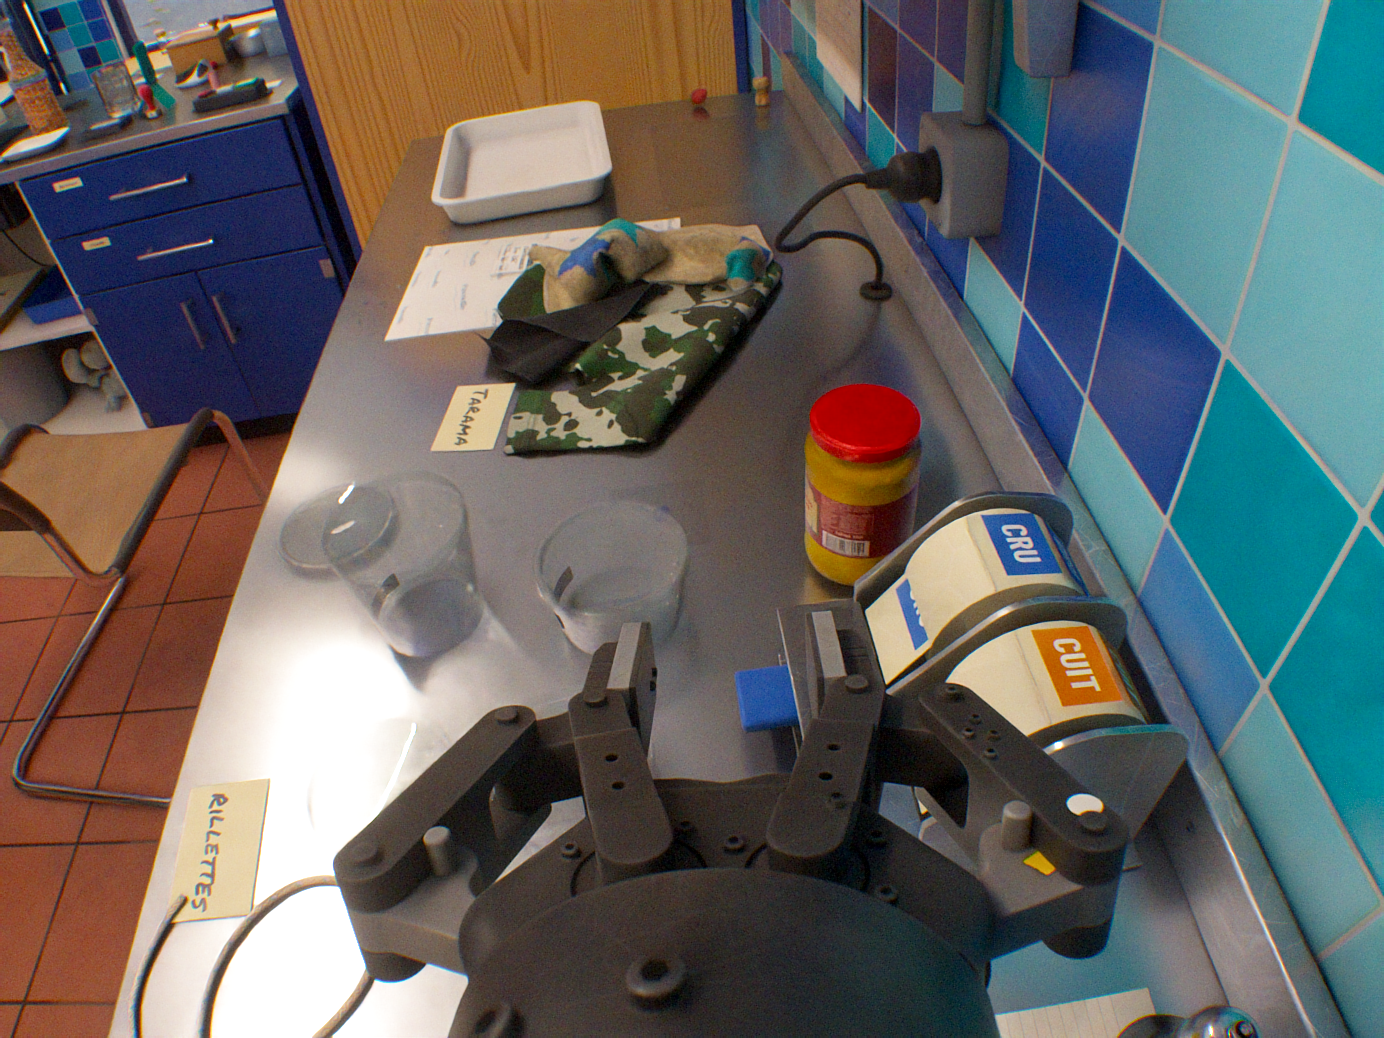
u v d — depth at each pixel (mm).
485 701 548
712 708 529
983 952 118
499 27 1647
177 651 1798
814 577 595
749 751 505
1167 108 375
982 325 682
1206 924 385
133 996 416
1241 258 342
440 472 714
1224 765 398
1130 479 475
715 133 1185
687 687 542
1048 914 131
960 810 172
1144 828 438
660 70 1735
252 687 572
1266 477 347
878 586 489
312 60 1648
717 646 562
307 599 626
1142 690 446
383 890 141
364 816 495
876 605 483
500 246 954
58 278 2177
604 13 1647
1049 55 446
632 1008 82
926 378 739
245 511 2111
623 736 167
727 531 634
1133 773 369
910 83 755
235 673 582
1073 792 143
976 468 654
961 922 120
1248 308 343
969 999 94
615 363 770
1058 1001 382
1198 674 420
